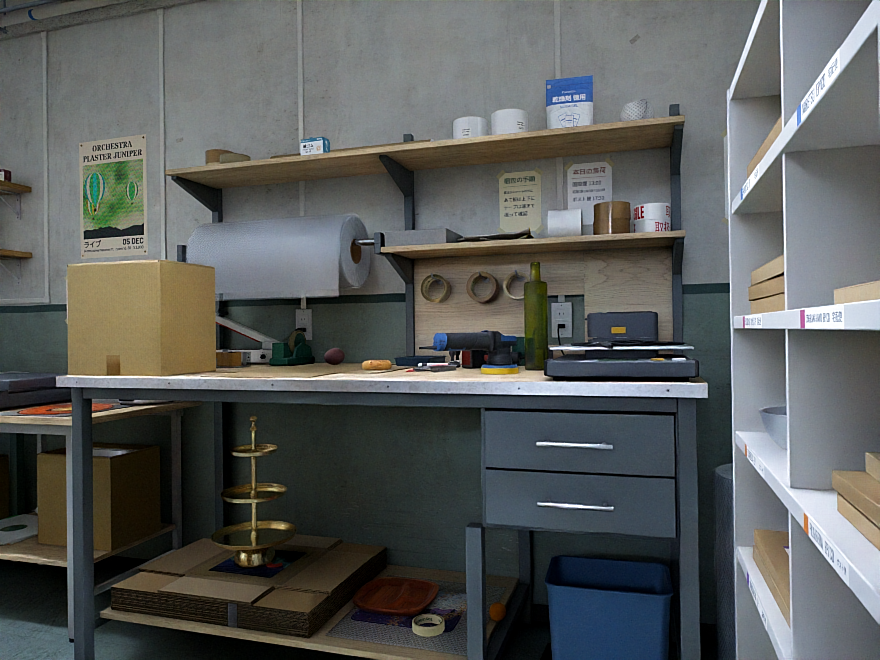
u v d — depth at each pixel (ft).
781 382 4.167
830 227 2.699
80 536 6.337
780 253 4.170
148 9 8.961
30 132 9.684
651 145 6.762
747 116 4.230
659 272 6.900
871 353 2.653
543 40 7.382
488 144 6.645
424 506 7.800
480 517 7.591
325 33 8.213
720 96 6.820
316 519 8.236
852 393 2.674
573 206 7.272
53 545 7.762
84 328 6.295
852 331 2.674
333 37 8.179
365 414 8.035
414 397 5.314
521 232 6.812
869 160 2.657
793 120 2.486
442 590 6.929
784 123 2.752
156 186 8.992
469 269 7.529
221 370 6.720
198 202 8.783
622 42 7.121
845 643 2.679
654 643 4.935
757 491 4.208
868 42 1.689
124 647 6.898
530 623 7.215
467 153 6.973
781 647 2.898
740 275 4.241
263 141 8.481
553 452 4.924
